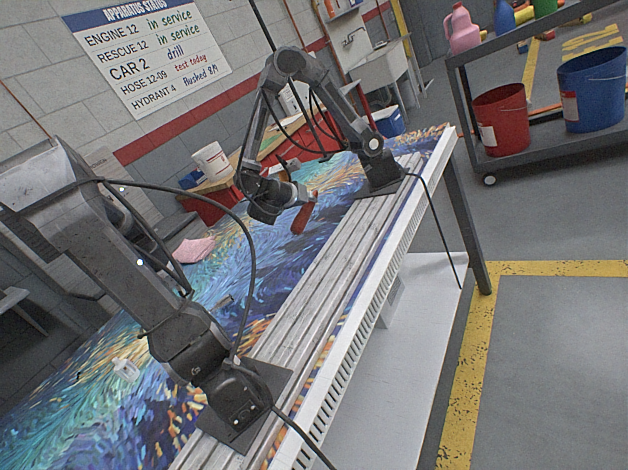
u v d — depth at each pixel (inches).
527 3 192.99
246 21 112.82
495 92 84.76
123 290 14.89
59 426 30.17
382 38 192.39
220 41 103.90
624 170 69.69
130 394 29.06
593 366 43.85
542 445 39.74
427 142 43.89
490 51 68.34
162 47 88.97
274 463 18.01
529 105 77.75
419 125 150.91
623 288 50.21
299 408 19.97
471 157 82.89
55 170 13.57
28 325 64.37
